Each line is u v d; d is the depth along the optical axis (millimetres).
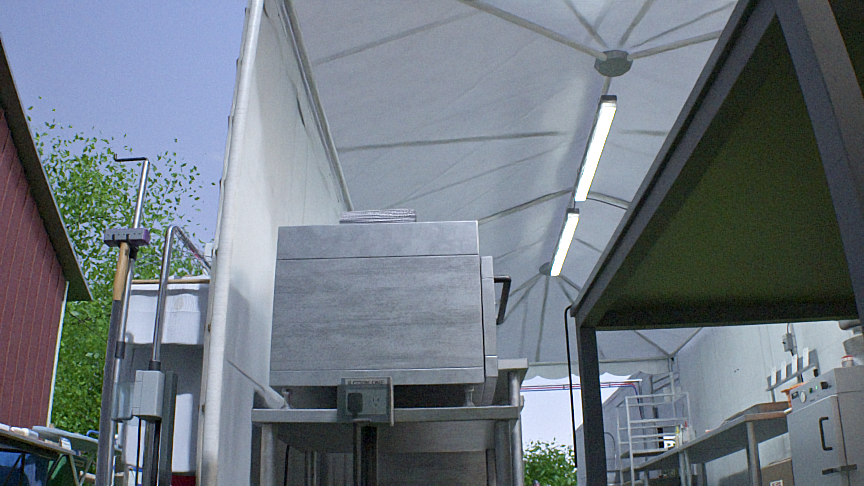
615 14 3155
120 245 2093
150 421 1666
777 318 1844
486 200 4841
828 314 1850
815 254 1526
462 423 1759
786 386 5048
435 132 3828
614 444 10361
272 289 2408
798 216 1335
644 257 1398
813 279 1683
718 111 921
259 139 2275
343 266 1900
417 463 2921
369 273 1891
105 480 1861
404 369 1790
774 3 734
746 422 3963
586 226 5681
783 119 1014
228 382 1877
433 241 1922
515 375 2452
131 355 2572
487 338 1819
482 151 4207
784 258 1543
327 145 3483
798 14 683
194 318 2508
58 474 4566
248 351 2084
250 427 2052
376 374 1785
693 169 1069
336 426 1779
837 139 626
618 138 4460
